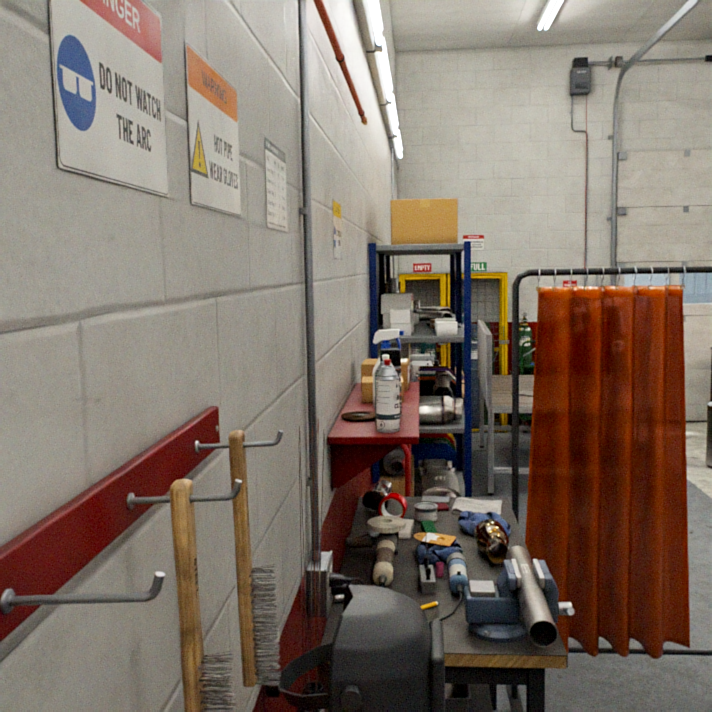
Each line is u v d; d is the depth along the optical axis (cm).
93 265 62.4
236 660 108.7
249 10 121.2
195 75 91.0
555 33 827.4
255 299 123.5
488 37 837.5
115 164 66.7
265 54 133.5
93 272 62.4
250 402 119.2
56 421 55.8
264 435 129.5
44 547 51.4
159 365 77.9
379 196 508.0
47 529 51.8
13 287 50.1
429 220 385.9
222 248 103.2
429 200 384.8
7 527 49.1
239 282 112.7
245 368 116.0
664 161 871.3
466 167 893.8
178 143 84.8
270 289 135.9
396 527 252.6
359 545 257.6
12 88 50.2
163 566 78.5
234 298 109.6
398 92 890.7
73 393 58.6
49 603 46.2
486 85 882.5
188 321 87.8
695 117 868.9
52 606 55.0
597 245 892.0
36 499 52.8
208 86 96.5
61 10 56.9
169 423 80.8
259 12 128.8
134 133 71.3
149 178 75.1
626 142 877.4
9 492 49.4
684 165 870.1
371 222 421.4
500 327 905.2
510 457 751.2
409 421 231.7
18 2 51.1
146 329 74.3
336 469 223.9
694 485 646.2
